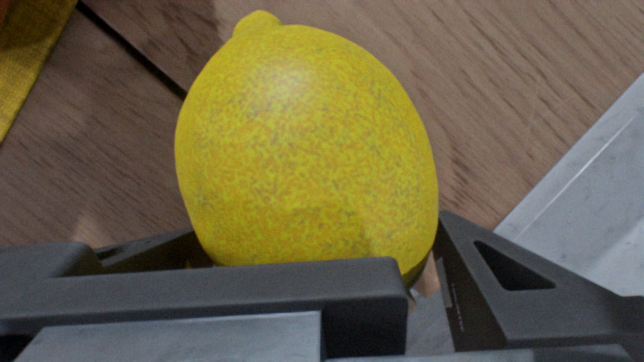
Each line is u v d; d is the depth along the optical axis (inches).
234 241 2.76
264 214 2.52
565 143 5.17
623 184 20.72
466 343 3.15
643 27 5.00
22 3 5.10
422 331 22.13
